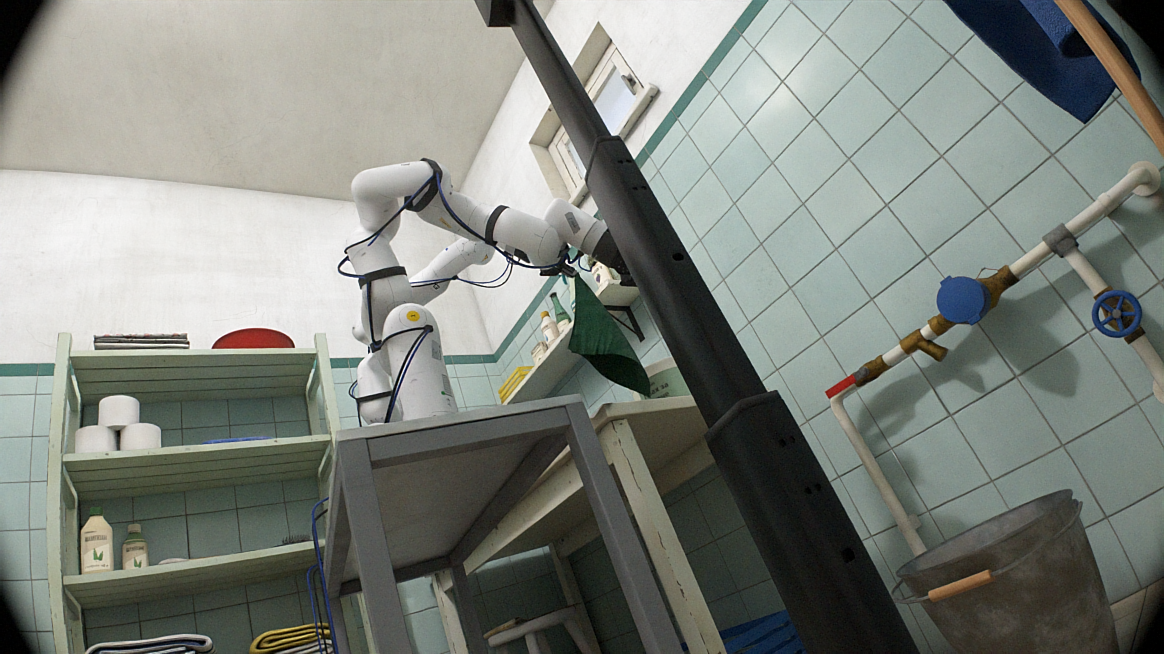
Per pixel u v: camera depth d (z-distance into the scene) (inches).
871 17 47.89
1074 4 17.73
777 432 4.13
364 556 23.72
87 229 76.53
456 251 56.74
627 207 5.37
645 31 72.14
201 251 85.48
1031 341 38.70
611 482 30.92
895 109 46.66
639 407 45.25
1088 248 35.48
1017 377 39.54
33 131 70.85
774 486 4.00
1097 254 35.01
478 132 106.44
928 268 44.89
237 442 61.21
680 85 67.36
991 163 40.65
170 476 60.54
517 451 36.78
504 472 39.70
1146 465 32.21
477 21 87.32
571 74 6.32
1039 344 38.25
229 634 58.99
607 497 30.28
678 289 4.82
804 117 53.90
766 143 57.50
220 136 86.61
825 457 52.43
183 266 82.31
